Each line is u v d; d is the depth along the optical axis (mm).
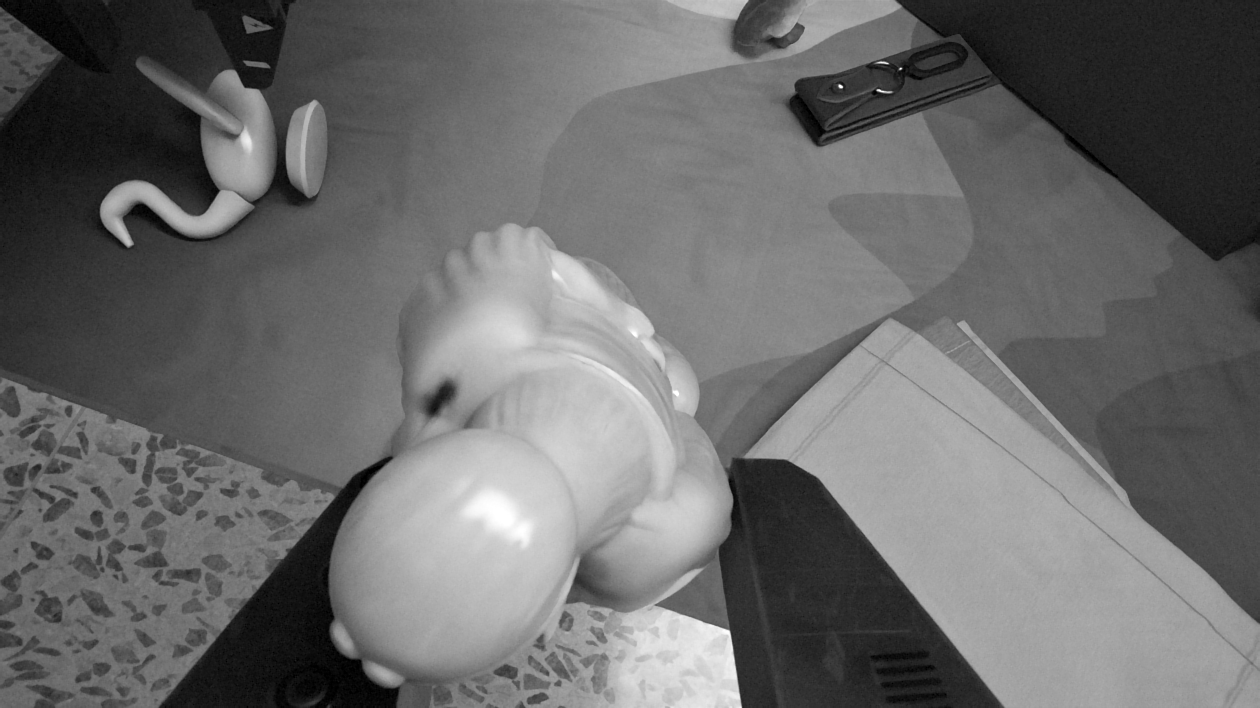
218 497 456
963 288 535
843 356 510
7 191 531
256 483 460
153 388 479
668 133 576
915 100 579
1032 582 439
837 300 527
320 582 139
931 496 457
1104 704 415
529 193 549
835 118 557
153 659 419
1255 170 502
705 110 586
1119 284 543
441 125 569
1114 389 510
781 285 529
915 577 436
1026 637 427
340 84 580
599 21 617
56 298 501
